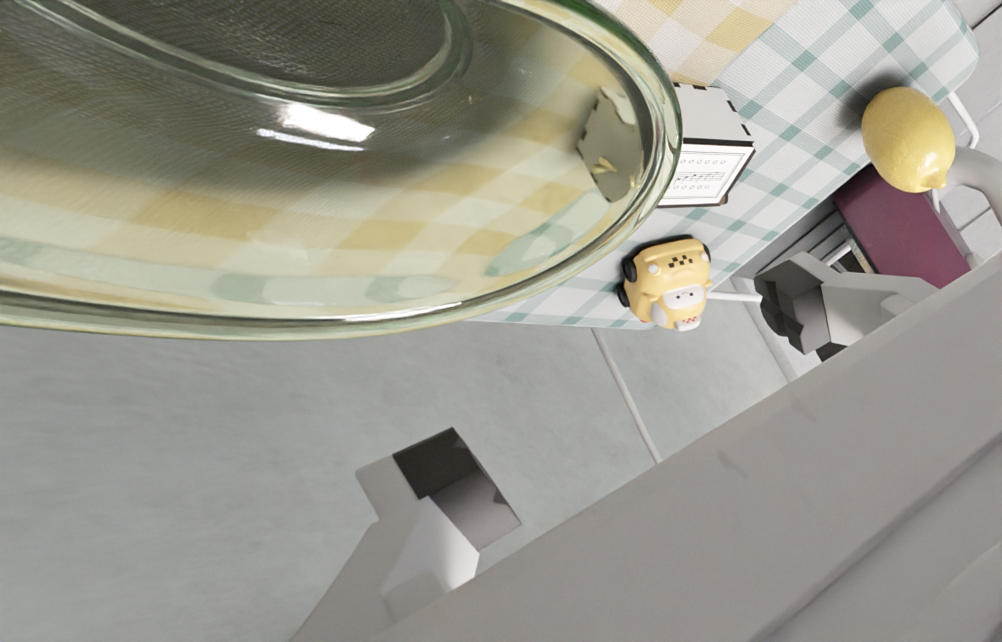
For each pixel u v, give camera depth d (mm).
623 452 683
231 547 427
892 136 465
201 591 413
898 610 98
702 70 385
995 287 149
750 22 374
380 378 531
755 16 372
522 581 100
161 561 412
